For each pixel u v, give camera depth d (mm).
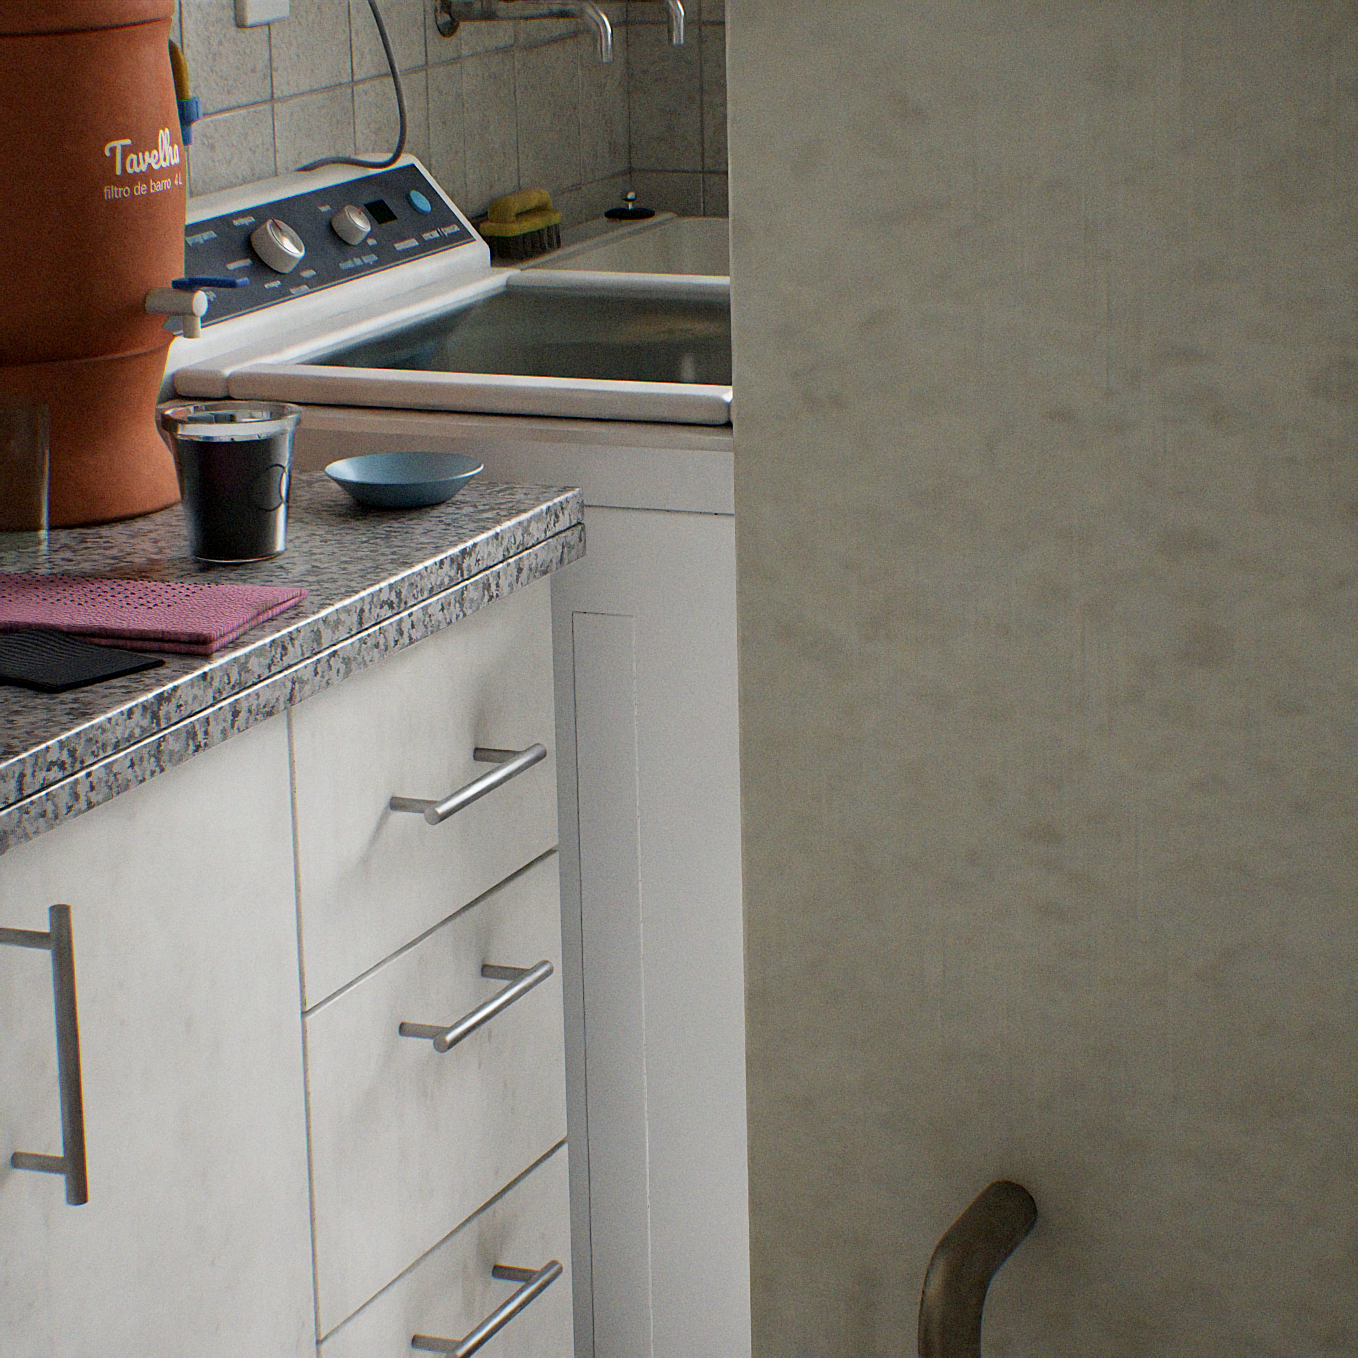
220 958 2419
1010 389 744
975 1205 771
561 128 4072
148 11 2674
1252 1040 756
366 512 2738
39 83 2629
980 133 734
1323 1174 757
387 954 2631
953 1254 753
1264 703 739
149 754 2268
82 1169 2198
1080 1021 768
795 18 743
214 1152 2430
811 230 751
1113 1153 772
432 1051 2706
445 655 2680
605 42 3746
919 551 758
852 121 743
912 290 746
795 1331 808
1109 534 743
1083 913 763
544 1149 2894
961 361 746
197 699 2315
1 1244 2210
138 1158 2344
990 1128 781
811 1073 793
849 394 756
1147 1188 771
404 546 2629
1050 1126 776
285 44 3517
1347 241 714
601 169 4173
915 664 764
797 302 756
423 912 2677
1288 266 719
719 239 4149
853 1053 788
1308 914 746
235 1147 2455
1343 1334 763
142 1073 2341
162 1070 2363
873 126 742
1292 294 720
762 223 755
